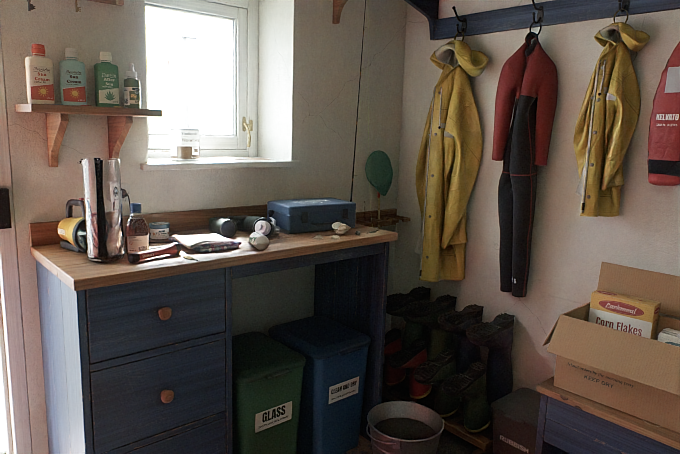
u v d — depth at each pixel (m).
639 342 1.547
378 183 2.527
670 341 1.648
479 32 2.237
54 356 1.600
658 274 1.757
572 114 1.995
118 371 1.458
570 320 1.695
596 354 1.601
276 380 1.845
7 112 1.572
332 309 2.343
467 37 2.306
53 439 1.715
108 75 1.664
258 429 1.833
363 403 2.245
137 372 1.494
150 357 1.515
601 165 1.834
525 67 2.059
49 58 1.620
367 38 2.414
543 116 1.996
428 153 2.328
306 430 2.075
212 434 1.685
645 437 1.548
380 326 2.125
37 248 1.628
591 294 1.825
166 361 1.545
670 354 1.487
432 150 2.316
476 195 2.344
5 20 1.535
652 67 1.781
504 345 2.170
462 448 2.207
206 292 1.595
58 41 1.629
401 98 2.611
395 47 2.533
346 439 2.141
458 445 2.227
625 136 1.807
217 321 1.634
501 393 2.213
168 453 1.595
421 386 2.370
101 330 1.412
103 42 1.710
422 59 2.500
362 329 2.207
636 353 1.538
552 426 1.766
